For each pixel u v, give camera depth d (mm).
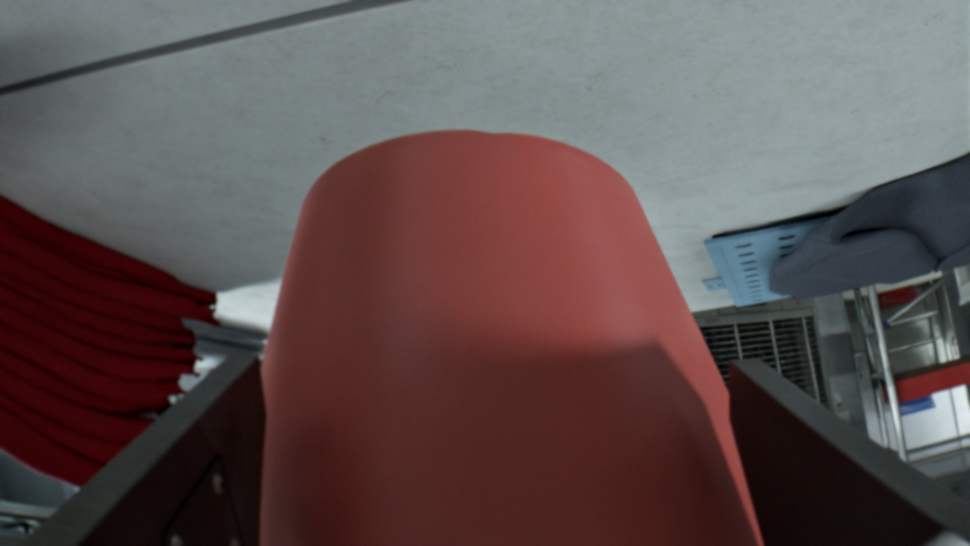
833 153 646
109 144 449
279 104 426
